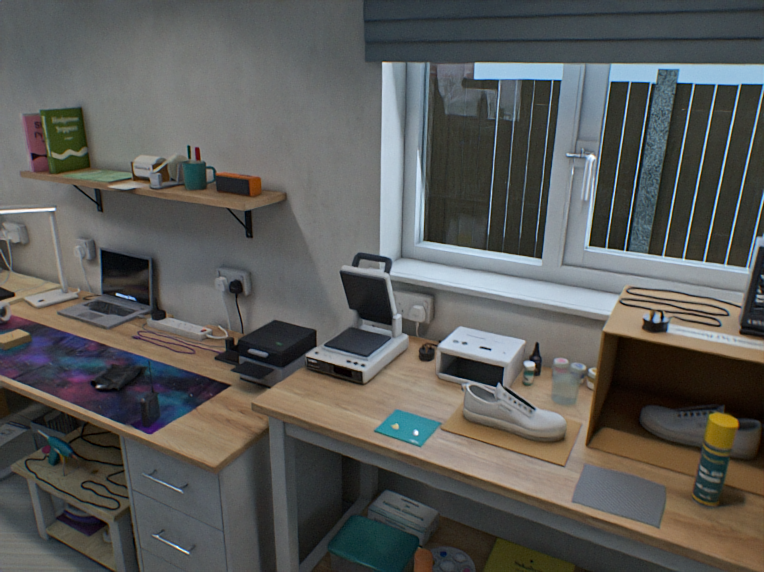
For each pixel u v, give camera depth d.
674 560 1.194
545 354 1.838
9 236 2.944
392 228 2.070
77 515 2.341
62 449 2.157
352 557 1.827
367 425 1.501
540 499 1.255
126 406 1.871
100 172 2.450
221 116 2.178
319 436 1.571
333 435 1.490
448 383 1.709
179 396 1.932
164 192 2.117
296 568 1.810
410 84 1.966
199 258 2.444
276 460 1.664
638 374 1.666
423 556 1.701
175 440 1.705
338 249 2.098
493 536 2.047
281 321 2.138
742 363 1.530
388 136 1.932
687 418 1.429
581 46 1.524
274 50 1.990
